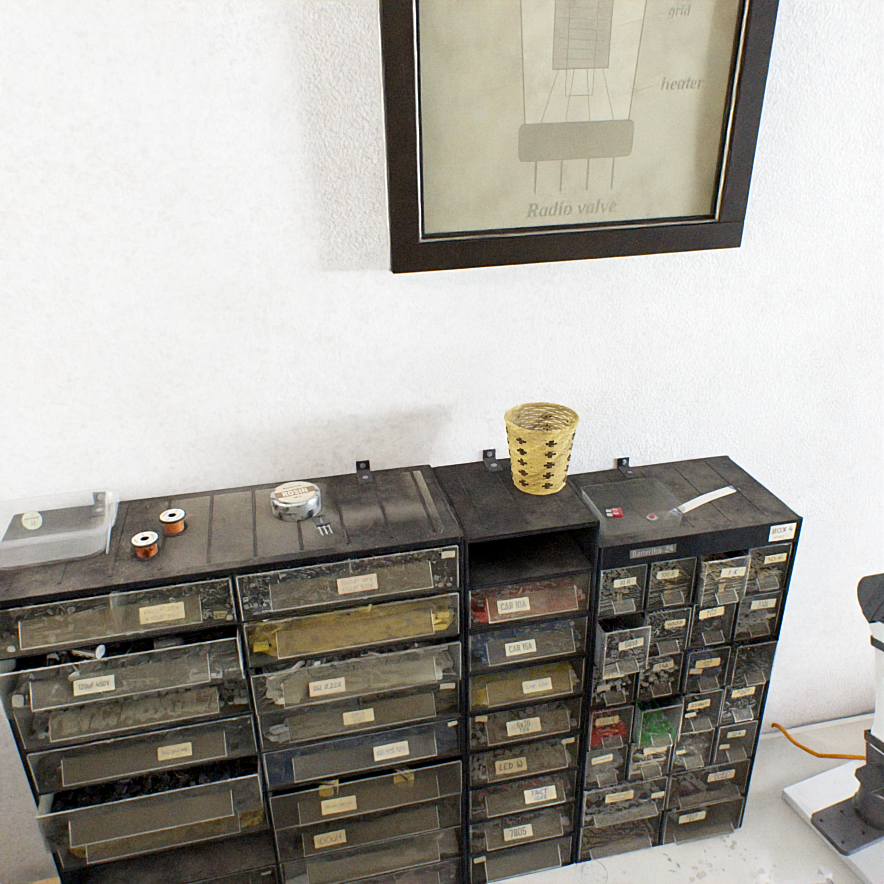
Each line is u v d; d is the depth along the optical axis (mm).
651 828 1234
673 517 1022
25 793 1158
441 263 933
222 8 804
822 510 1262
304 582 925
